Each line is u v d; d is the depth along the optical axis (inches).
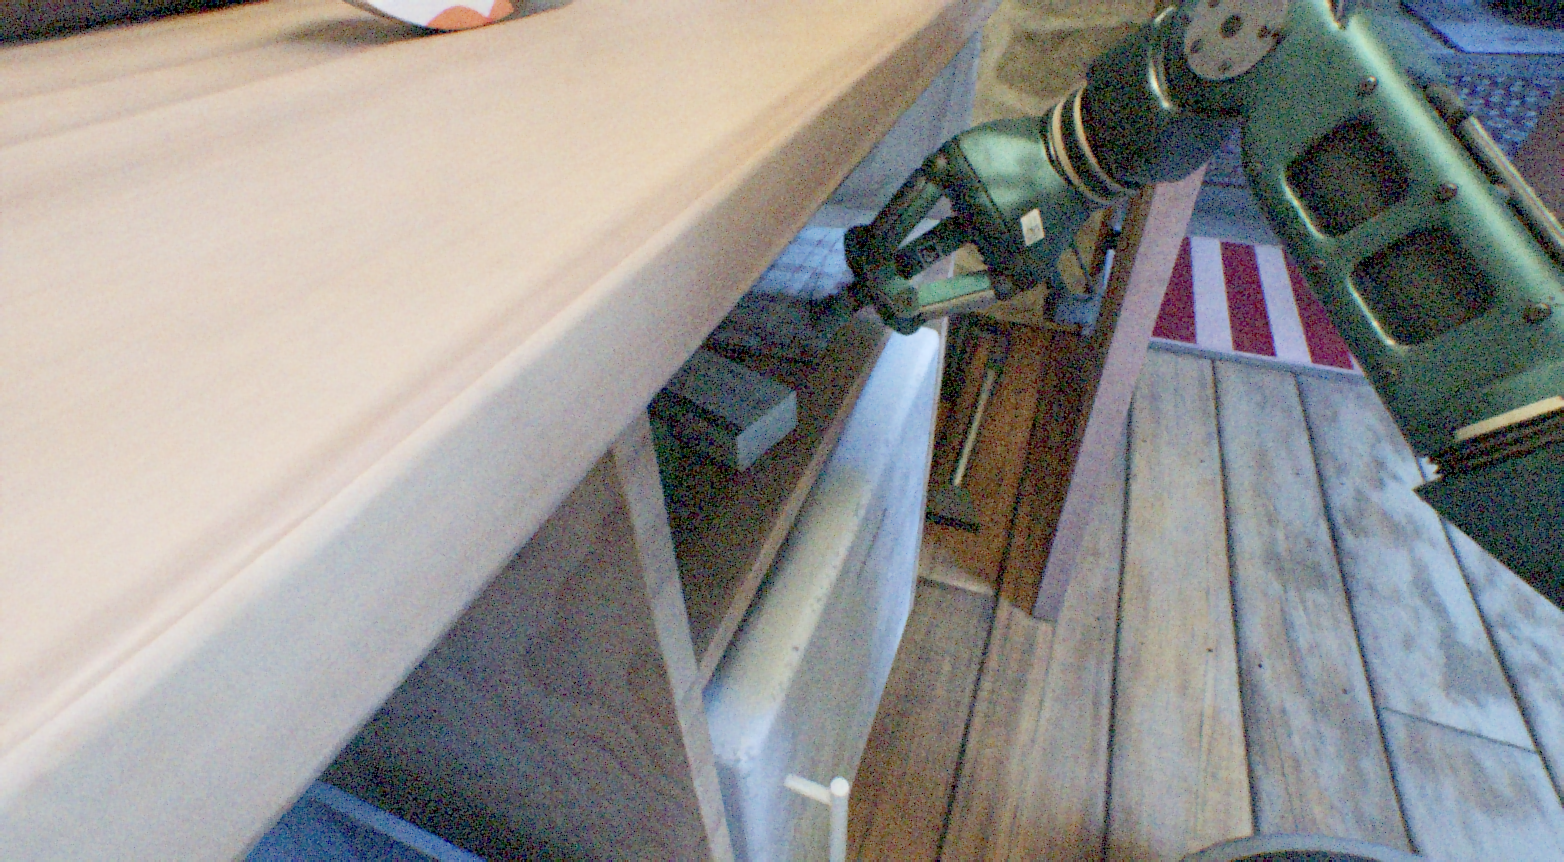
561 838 18.43
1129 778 35.29
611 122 6.78
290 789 3.12
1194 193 26.17
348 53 9.11
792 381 19.81
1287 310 68.09
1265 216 11.47
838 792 18.50
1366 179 10.48
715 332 20.99
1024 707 38.26
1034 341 65.25
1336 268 10.62
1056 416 56.97
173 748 2.63
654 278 5.02
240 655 2.78
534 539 9.93
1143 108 12.67
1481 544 9.83
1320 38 10.48
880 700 38.76
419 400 3.51
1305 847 23.93
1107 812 34.28
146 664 2.51
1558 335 8.89
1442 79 10.80
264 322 4.09
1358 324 10.48
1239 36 11.15
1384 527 47.40
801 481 16.80
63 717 2.34
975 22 14.19
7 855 2.26
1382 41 10.15
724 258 5.98
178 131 6.75
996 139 14.56
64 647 2.46
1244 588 43.85
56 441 3.30
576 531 9.40
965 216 14.95
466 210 5.26
